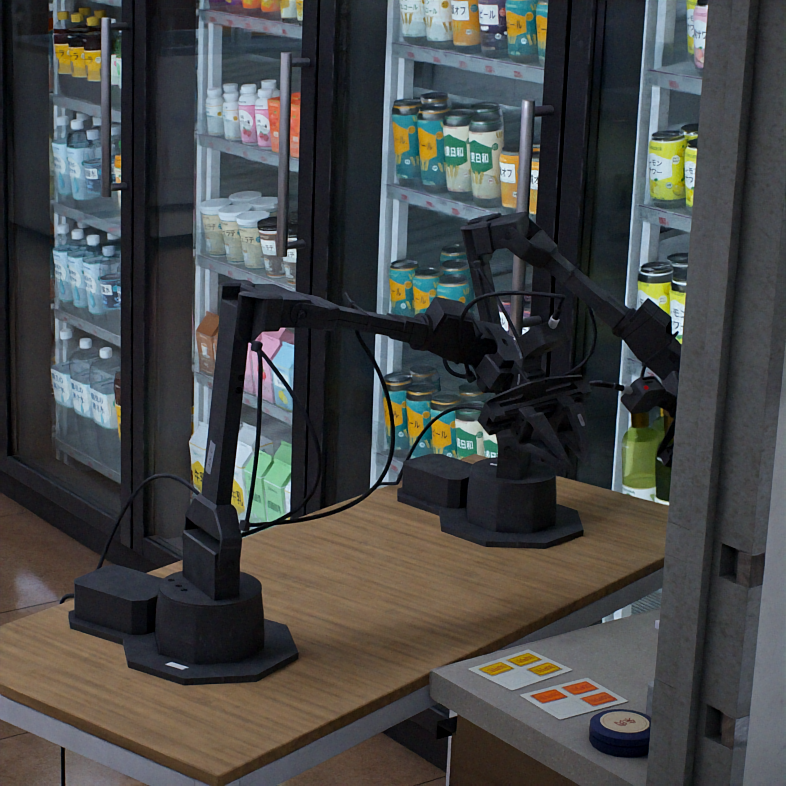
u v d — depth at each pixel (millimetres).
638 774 2086
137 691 2274
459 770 2308
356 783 3816
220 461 2318
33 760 3855
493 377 2438
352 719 2251
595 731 2136
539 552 2768
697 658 1831
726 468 1779
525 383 2409
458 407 2919
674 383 2699
